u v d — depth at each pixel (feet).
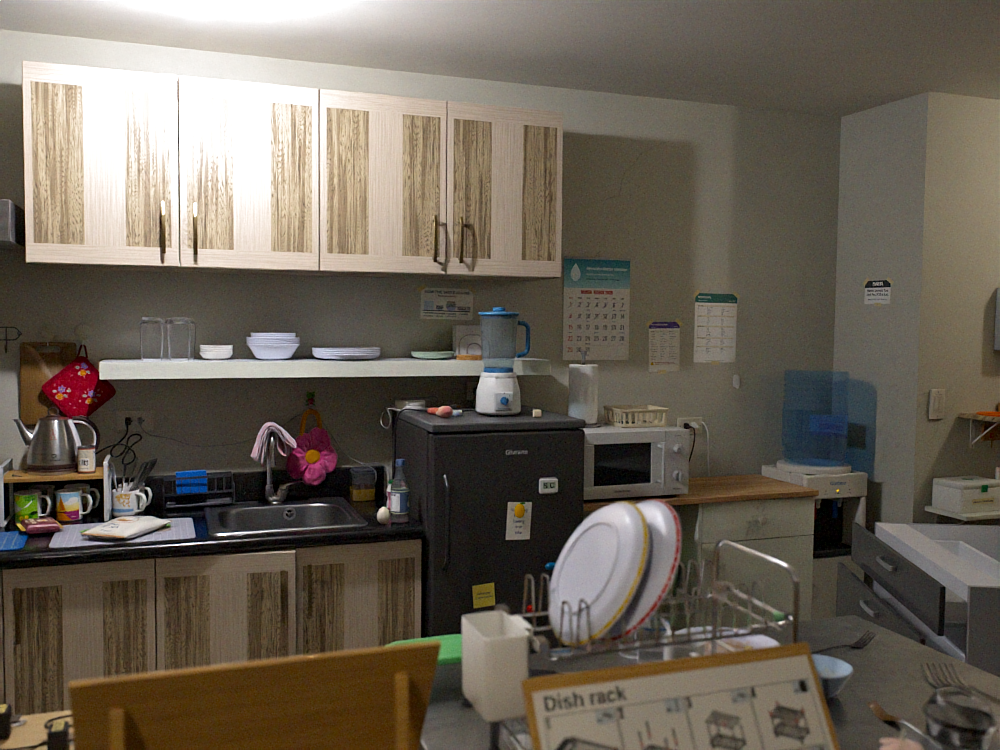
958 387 12.388
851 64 10.734
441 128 10.358
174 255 9.478
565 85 11.815
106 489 9.710
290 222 9.855
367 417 11.332
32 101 8.955
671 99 12.495
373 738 4.105
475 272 10.594
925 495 12.303
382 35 9.822
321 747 4.032
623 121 12.275
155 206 9.389
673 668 4.032
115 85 9.196
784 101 12.543
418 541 9.688
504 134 10.616
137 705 3.552
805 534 11.962
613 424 11.618
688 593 11.630
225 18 9.319
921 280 12.066
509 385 10.350
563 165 12.019
